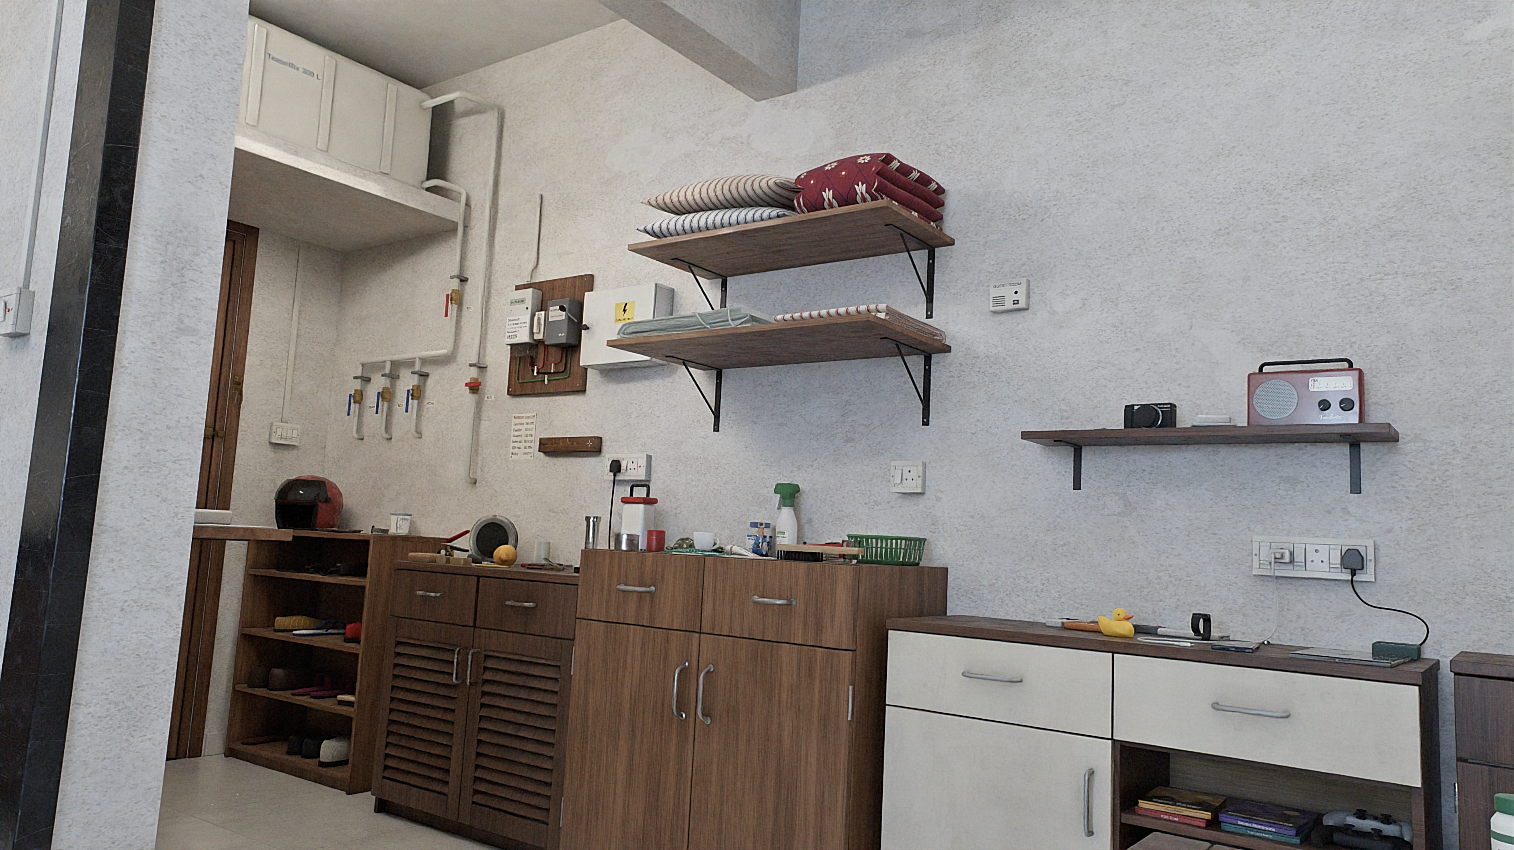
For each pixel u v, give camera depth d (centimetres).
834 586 241.8
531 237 394.0
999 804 220.6
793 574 248.9
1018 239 276.5
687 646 265.4
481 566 334.6
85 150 170.4
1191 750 199.8
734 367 326.2
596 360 351.8
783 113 328.9
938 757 229.9
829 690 239.3
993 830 220.7
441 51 411.9
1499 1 219.7
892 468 287.1
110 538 166.2
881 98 307.6
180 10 177.0
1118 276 259.5
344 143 383.0
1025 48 282.0
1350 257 229.9
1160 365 250.9
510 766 307.0
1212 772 231.8
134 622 168.8
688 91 354.5
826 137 317.8
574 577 299.8
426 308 427.6
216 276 180.4
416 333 429.6
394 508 424.2
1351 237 230.2
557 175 389.3
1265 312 238.6
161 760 171.6
